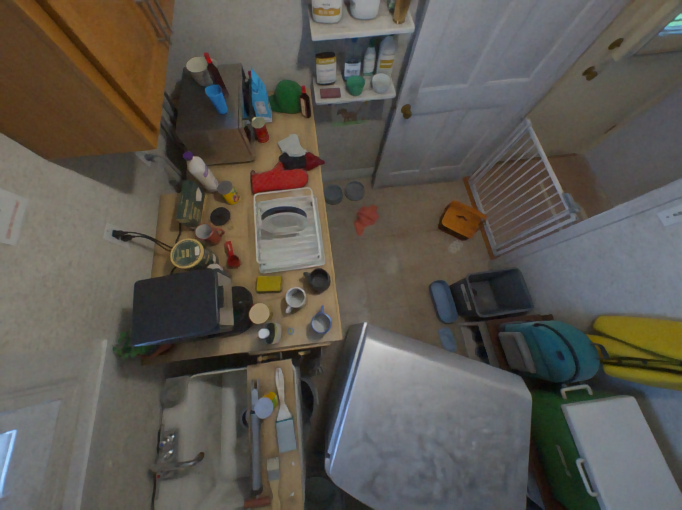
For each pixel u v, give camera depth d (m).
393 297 2.094
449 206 2.140
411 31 1.093
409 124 1.691
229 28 1.186
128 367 0.948
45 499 0.651
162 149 1.328
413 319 2.037
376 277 2.150
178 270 1.131
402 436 0.959
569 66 1.460
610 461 1.068
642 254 1.141
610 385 1.337
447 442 0.953
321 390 1.871
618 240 1.225
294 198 1.206
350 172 2.369
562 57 1.358
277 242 1.172
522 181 2.459
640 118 2.109
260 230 1.152
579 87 1.772
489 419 0.977
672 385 1.036
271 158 1.330
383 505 0.892
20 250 0.652
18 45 0.474
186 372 1.313
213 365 1.616
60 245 0.752
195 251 0.994
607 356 1.107
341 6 1.052
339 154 2.126
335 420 1.076
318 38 1.074
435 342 1.980
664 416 1.135
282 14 1.159
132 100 0.643
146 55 0.728
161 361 1.009
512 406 0.992
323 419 1.811
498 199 2.394
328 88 1.389
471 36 1.198
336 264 2.187
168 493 0.994
